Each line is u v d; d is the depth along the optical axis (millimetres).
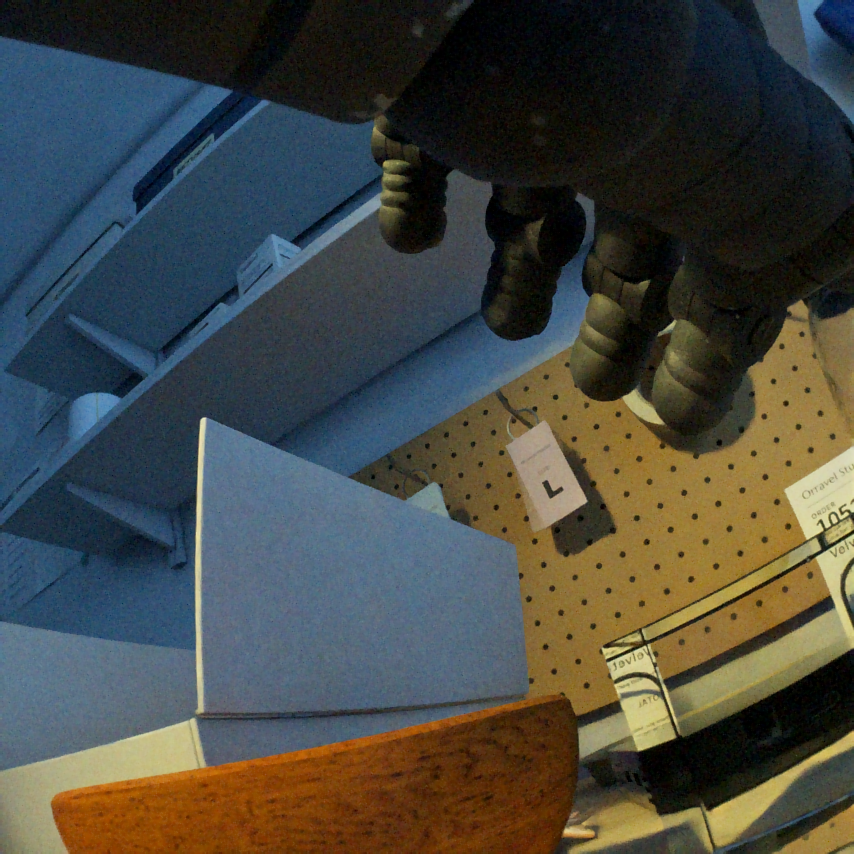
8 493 1345
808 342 539
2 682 346
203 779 84
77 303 945
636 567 577
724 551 536
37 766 252
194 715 473
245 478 260
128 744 221
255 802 82
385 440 797
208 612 224
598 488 619
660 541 571
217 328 665
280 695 242
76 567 1095
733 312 73
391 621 322
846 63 584
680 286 80
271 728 236
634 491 599
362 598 306
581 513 621
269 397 789
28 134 1331
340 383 806
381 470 763
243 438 265
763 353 80
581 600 596
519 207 96
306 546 282
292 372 761
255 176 861
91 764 230
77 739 368
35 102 1265
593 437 637
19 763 317
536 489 606
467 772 92
